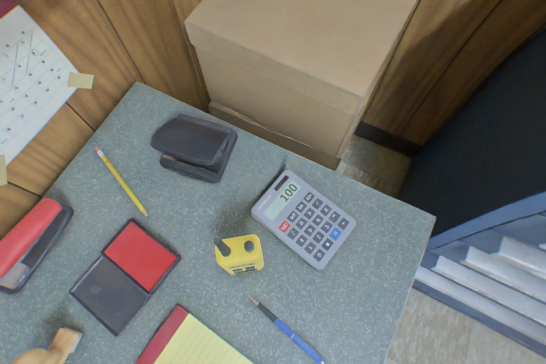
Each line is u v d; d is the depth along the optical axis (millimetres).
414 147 1303
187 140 520
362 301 483
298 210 519
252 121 864
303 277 498
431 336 1120
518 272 650
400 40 934
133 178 572
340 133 707
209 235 528
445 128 1075
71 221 547
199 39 677
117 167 581
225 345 461
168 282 504
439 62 930
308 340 466
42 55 470
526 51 762
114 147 596
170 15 673
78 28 501
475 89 952
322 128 726
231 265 404
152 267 499
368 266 501
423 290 1144
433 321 1136
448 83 975
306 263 506
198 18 655
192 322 474
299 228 511
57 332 484
